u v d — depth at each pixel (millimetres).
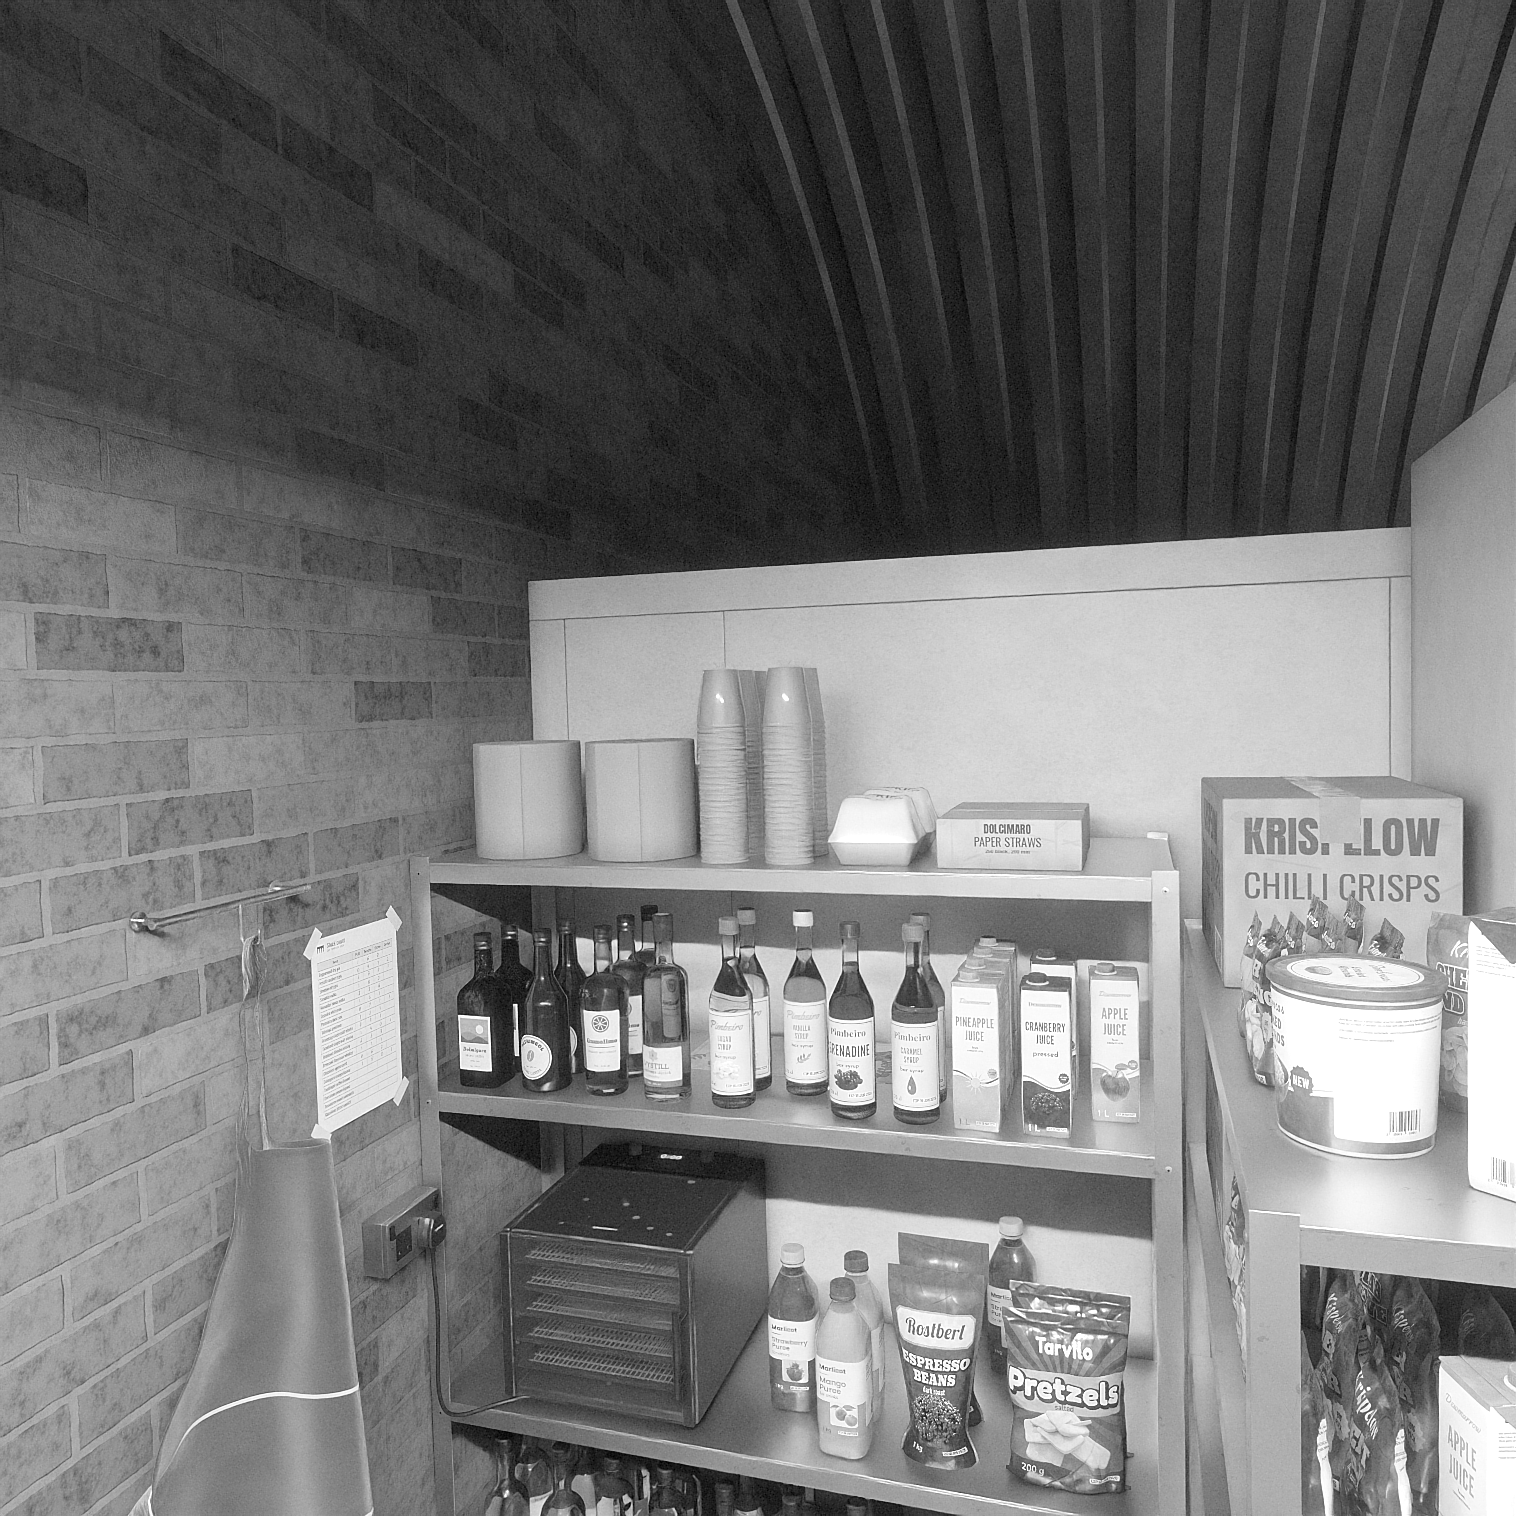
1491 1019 932
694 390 3319
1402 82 3470
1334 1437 1159
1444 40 3305
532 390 2415
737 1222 2110
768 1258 2302
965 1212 2179
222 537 1585
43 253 1328
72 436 1362
